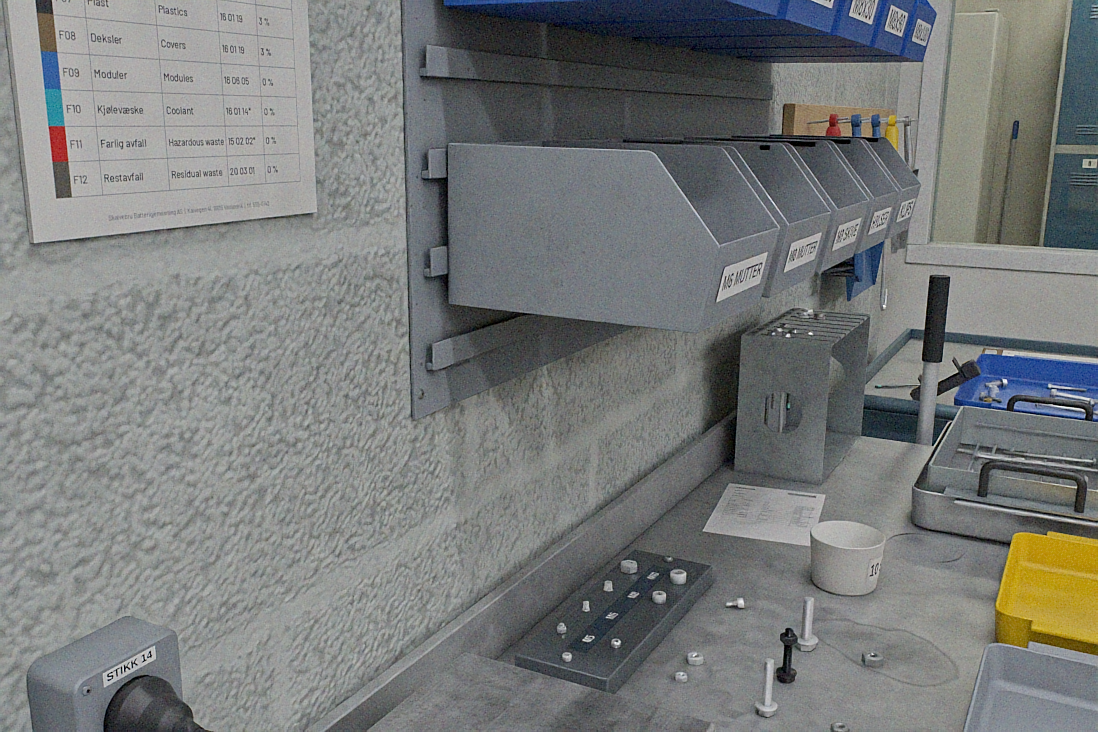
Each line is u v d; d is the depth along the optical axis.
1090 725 0.829
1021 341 2.318
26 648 0.538
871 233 1.208
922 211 2.479
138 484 0.590
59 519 0.547
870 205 1.161
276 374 0.680
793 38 1.023
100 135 0.536
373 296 0.762
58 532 0.547
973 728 0.793
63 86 0.514
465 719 0.689
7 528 0.520
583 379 1.098
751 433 1.413
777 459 1.403
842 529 1.112
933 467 1.225
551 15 0.829
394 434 0.806
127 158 0.552
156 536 0.606
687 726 0.683
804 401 1.369
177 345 0.603
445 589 0.900
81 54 0.521
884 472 1.436
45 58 0.504
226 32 0.602
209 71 0.595
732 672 0.912
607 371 1.151
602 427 1.157
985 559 1.152
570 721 0.688
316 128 0.686
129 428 0.580
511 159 0.771
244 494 0.667
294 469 0.707
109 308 0.559
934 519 1.223
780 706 0.860
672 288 0.731
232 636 0.673
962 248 2.454
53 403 0.535
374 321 0.766
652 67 1.148
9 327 0.508
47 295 0.525
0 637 0.524
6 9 0.485
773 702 0.851
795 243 0.895
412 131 0.772
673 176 0.868
